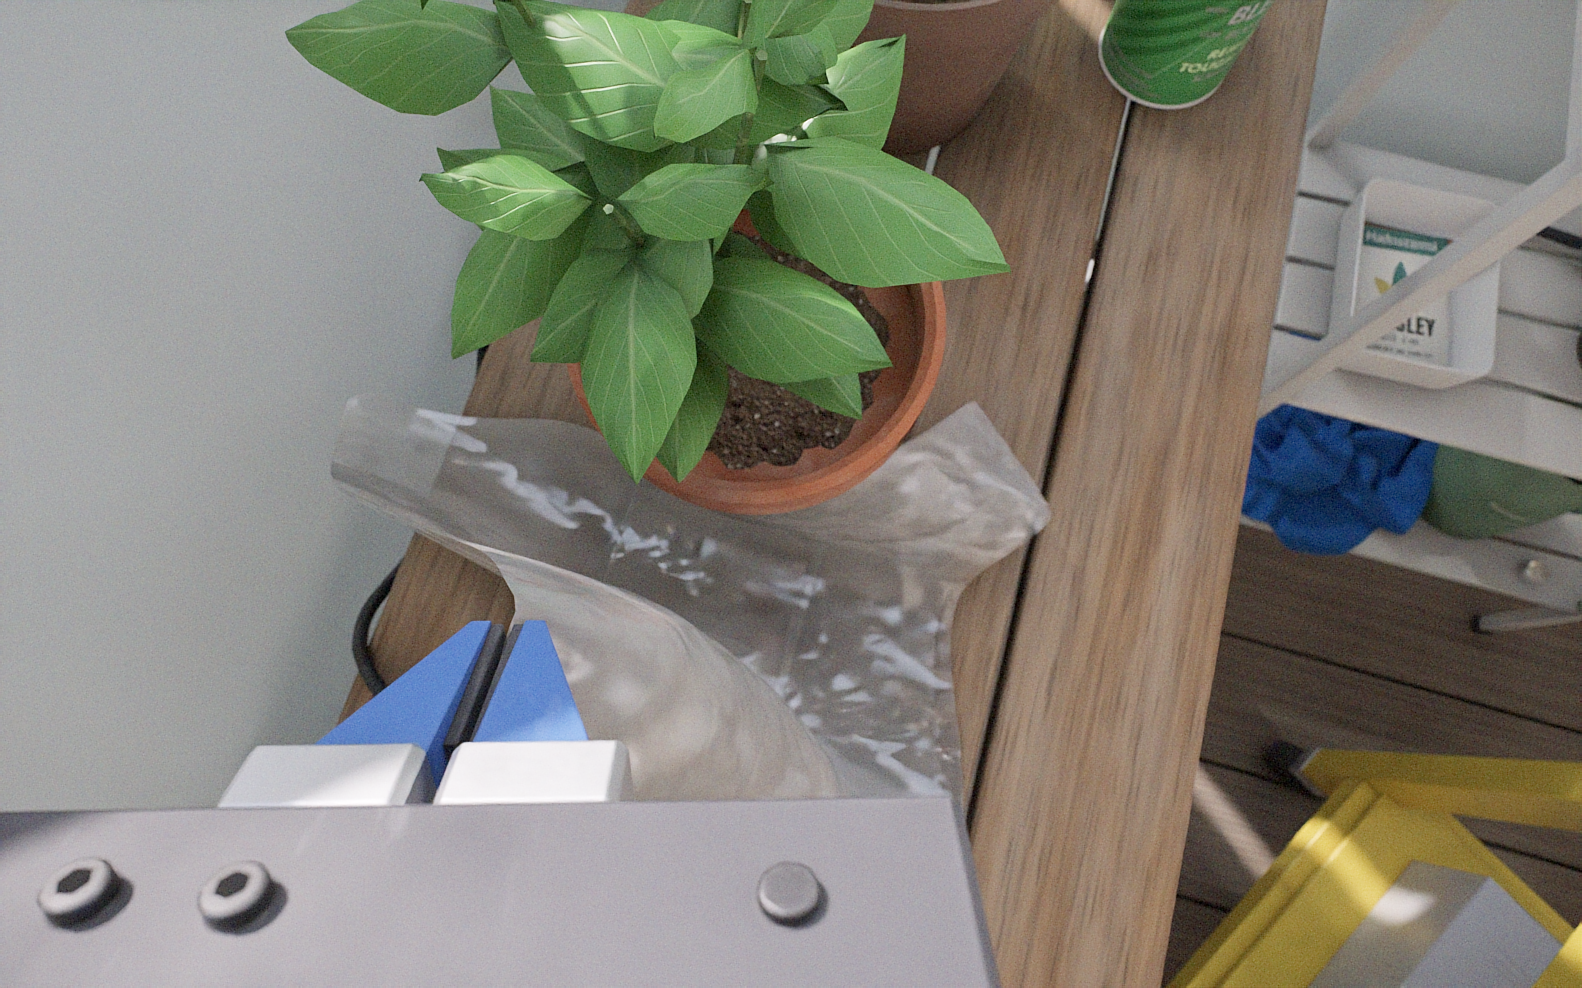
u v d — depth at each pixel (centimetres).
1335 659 112.2
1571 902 104.9
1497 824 107.2
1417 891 81.7
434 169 42.4
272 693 41.1
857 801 9.8
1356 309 71.4
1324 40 72.5
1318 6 48.4
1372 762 89.9
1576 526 100.0
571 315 22.4
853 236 19.6
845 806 9.7
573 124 20.9
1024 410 42.7
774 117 21.3
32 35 23.1
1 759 28.0
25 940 8.4
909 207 19.3
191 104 28.3
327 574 42.8
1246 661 112.2
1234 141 46.3
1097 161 46.1
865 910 8.7
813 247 20.1
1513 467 86.9
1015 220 45.3
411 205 41.4
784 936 8.5
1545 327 72.7
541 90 21.1
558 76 20.8
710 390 27.3
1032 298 44.2
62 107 24.3
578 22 20.7
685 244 23.1
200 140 29.0
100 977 8.1
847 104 23.6
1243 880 105.8
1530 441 70.2
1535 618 103.2
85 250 26.1
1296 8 48.4
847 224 19.5
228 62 29.2
